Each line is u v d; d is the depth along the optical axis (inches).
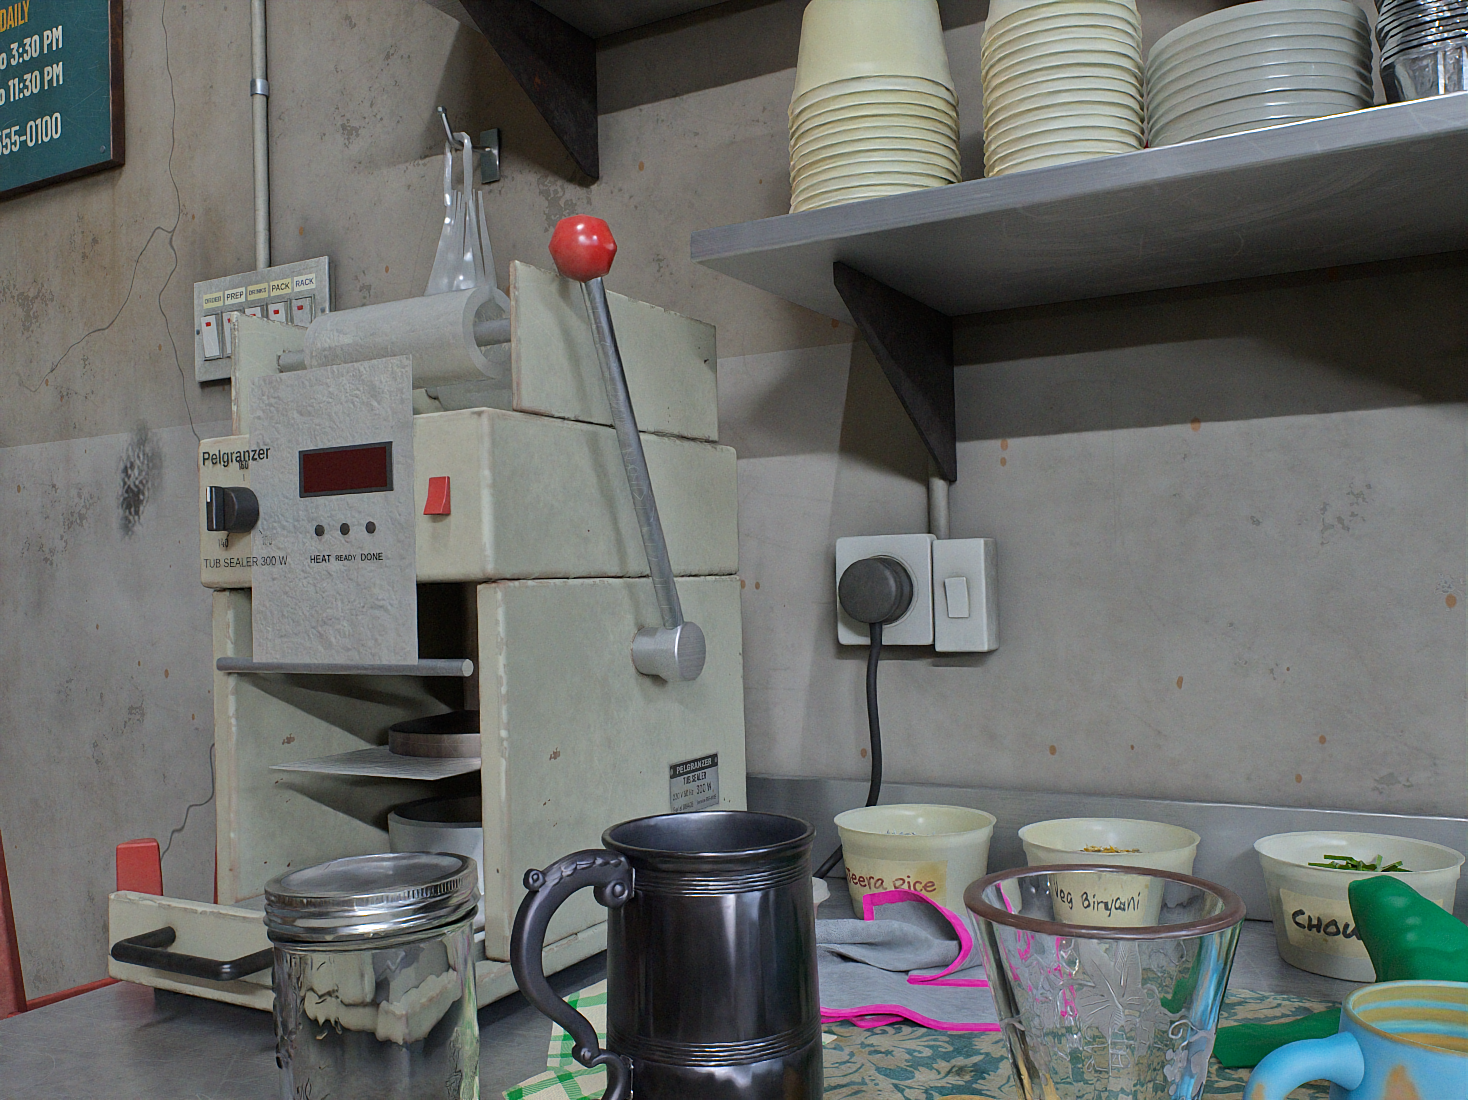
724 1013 18.31
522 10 42.29
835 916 36.10
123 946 27.01
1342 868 30.81
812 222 30.03
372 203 51.51
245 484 32.14
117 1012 29.45
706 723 36.36
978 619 37.48
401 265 50.72
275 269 53.37
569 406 31.07
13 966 43.10
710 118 43.72
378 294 51.32
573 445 31.16
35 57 61.43
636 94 45.23
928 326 37.43
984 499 38.87
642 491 31.51
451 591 40.43
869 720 38.42
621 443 31.18
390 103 51.05
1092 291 36.27
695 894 18.41
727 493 37.89
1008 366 38.53
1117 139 29.32
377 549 29.83
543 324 30.27
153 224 58.24
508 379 36.83
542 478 30.03
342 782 36.16
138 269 58.76
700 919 18.38
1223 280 35.31
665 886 18.53
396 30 50.91
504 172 48.16
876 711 38.36
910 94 32.28
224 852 33.03
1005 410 38.56
